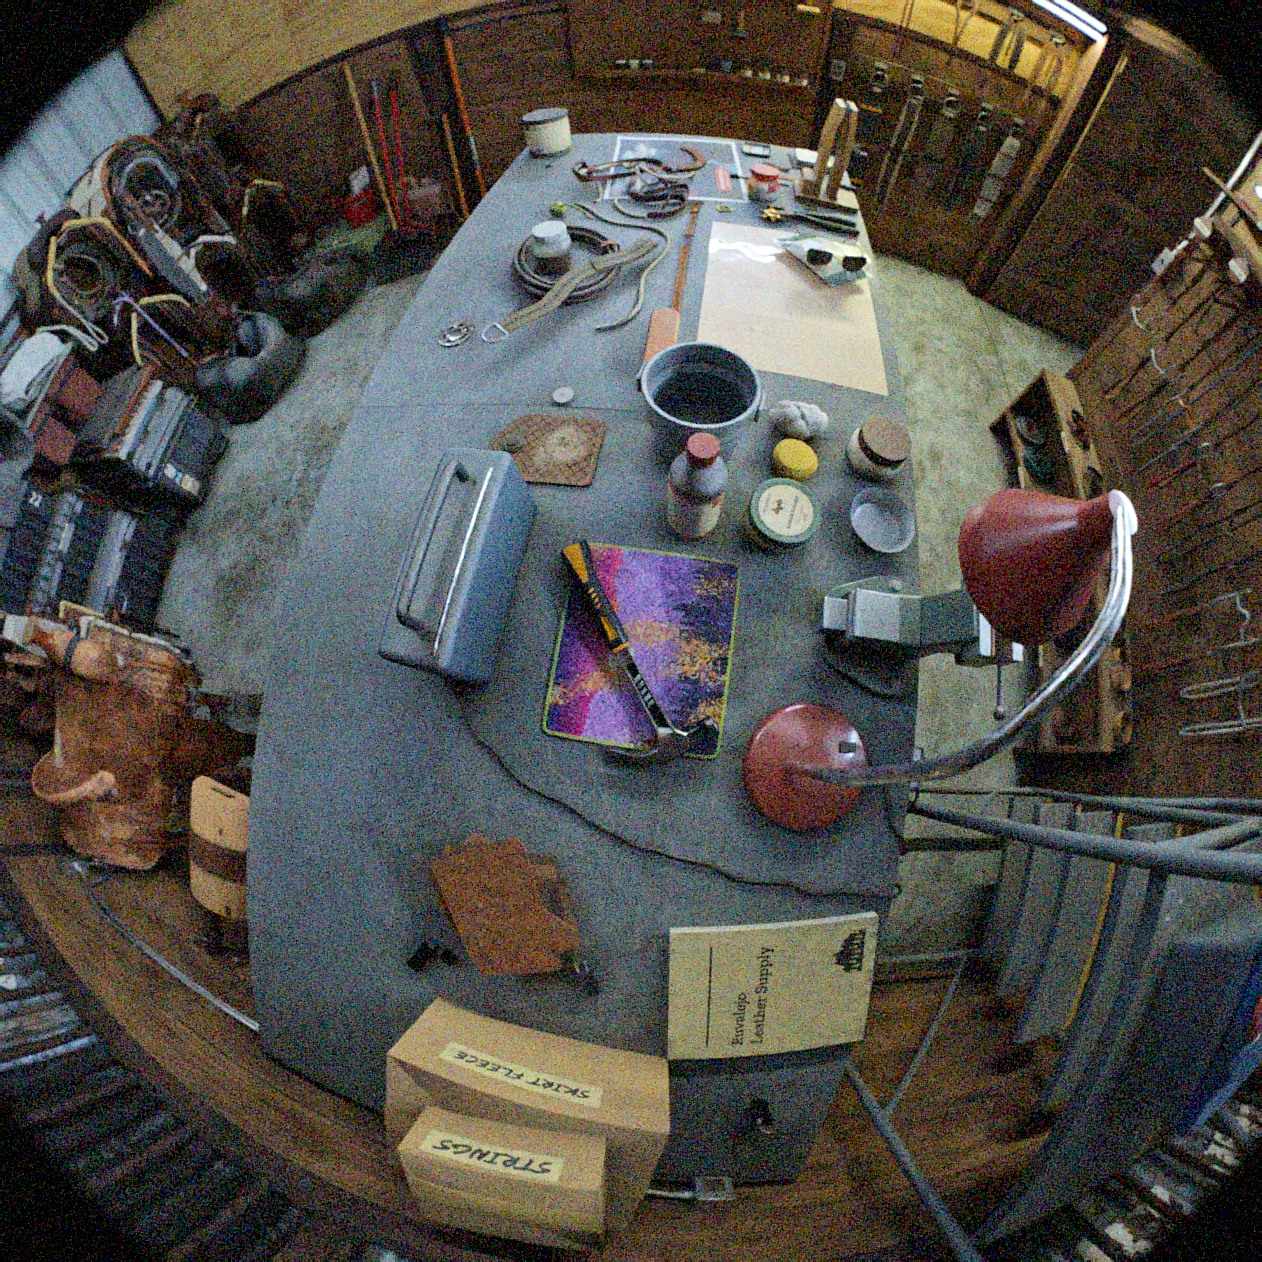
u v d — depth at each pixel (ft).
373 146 4.948
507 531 1.838
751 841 1.850
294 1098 1.351
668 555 2.113
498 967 1.616
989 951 3.545
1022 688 4.963
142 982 1.448
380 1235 0.661
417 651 1.536
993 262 5.608
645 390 1.808
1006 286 5.923
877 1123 1.550
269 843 1.858
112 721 2.527
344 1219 0.670
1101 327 5.599
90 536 3.960
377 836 1.875
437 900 1.741
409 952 1.751
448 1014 1.588
